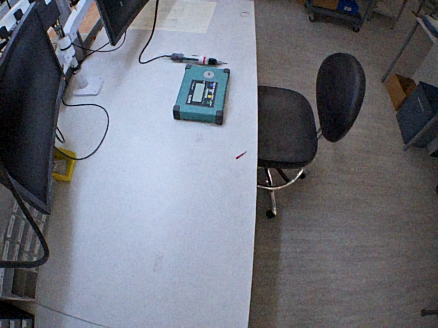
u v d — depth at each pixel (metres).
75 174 0.937
